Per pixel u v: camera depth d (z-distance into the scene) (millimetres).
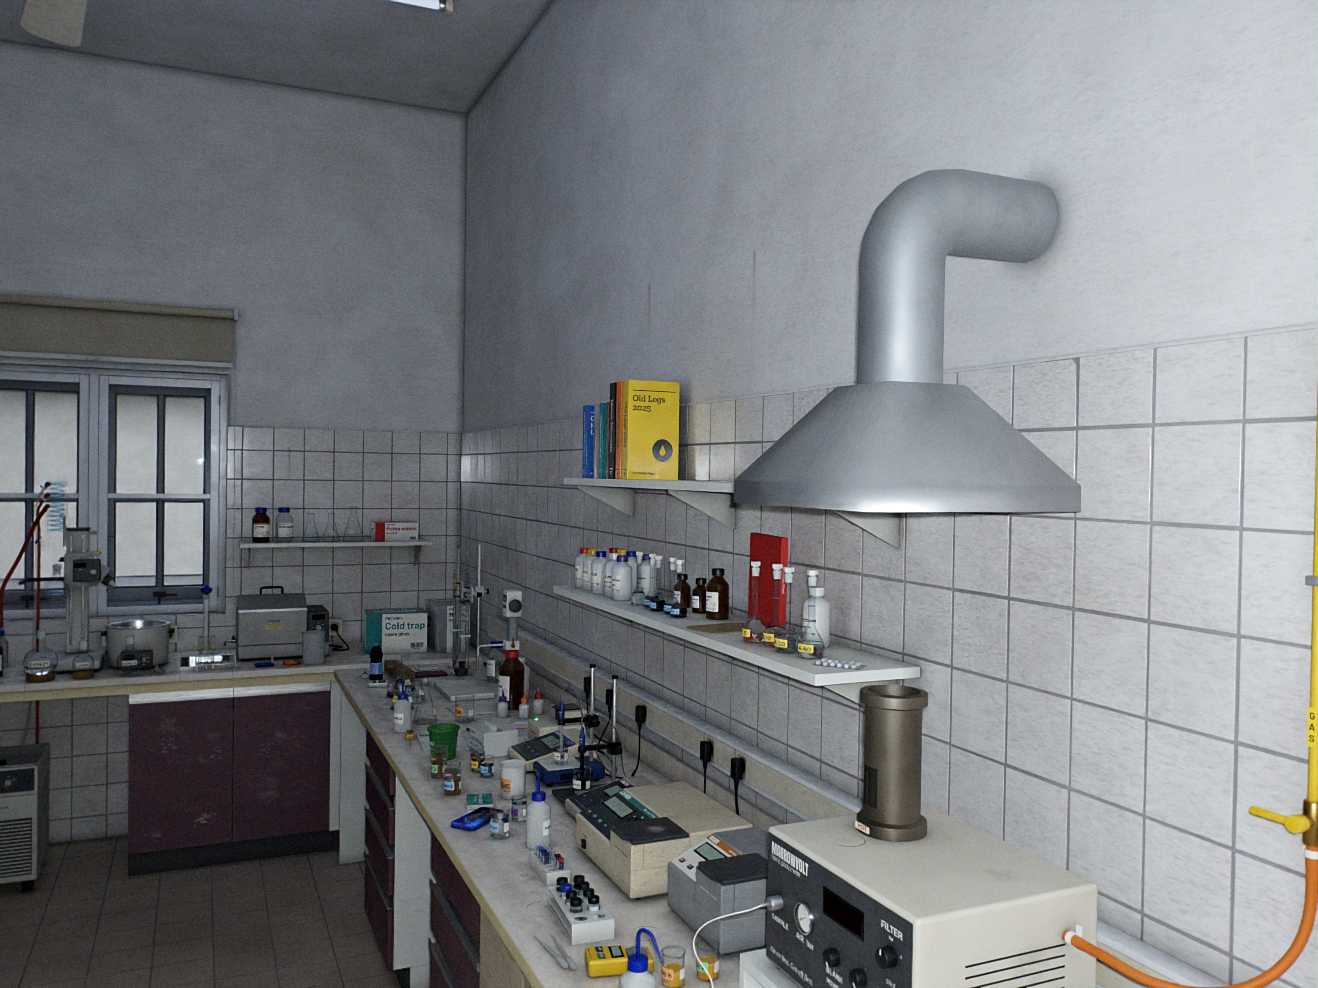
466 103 5556
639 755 3240
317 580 5447
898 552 2147
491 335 5198
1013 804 1839
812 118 2479
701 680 2982
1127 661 1616
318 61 5014
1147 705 1583
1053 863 1752
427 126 5642
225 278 5243
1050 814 1759
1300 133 1377
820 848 1636
